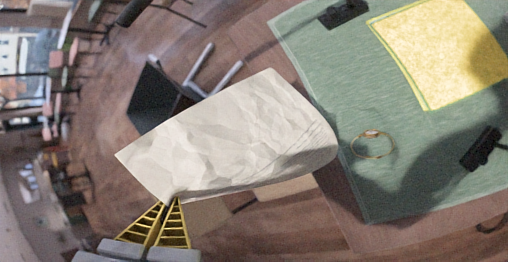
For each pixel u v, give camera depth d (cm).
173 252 8.7
